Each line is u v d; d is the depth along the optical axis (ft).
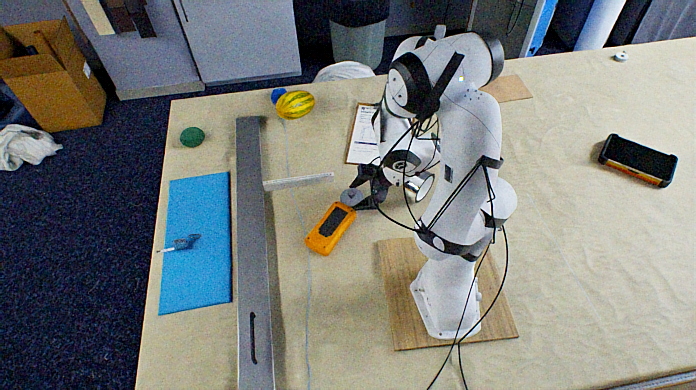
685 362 3.554
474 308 3.587
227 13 8.578
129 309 6.728
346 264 4.137
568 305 3.865
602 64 6.011
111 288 6.948
